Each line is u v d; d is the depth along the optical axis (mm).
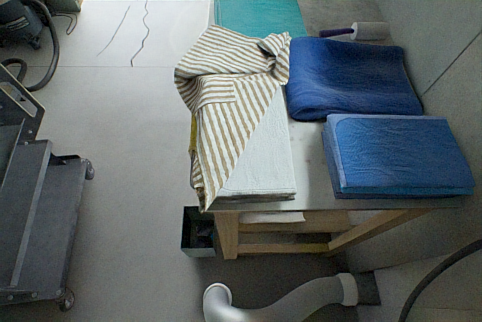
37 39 2039
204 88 673
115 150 1682
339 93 709
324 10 948
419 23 767
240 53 819
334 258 1415
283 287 1342
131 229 1455
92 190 1553
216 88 671
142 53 2094
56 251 1274
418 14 771
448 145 604
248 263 1391
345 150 591
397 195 598
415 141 609
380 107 696
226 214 657
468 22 609
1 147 1094
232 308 872
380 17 939
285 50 758
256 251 1224
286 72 745
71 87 1912
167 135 1746
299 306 909
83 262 1370
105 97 1878
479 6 582
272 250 1228
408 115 703
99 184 1572
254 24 895
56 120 1775
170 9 2362
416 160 584
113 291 1311
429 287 737
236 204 603
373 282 1027
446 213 675
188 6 2389
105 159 1650
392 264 906
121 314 1267
